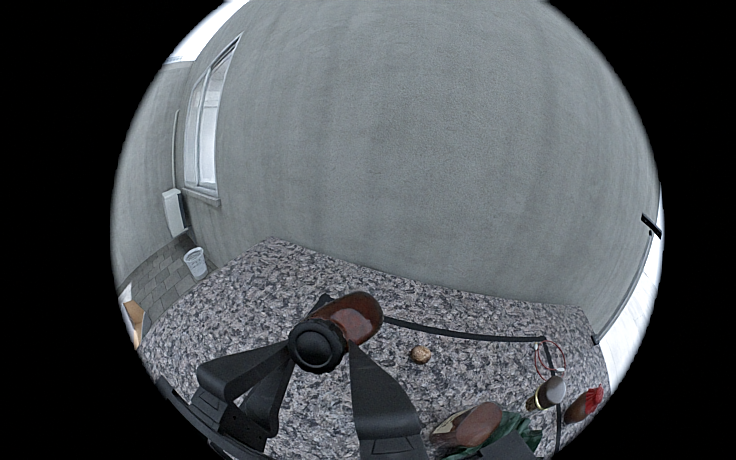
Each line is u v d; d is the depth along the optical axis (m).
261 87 0.498
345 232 0.668
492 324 0.437
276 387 0.055
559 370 0.207
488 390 0.243
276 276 0.513
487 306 0.511
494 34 0.233
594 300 0.440
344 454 0.113
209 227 1.092
